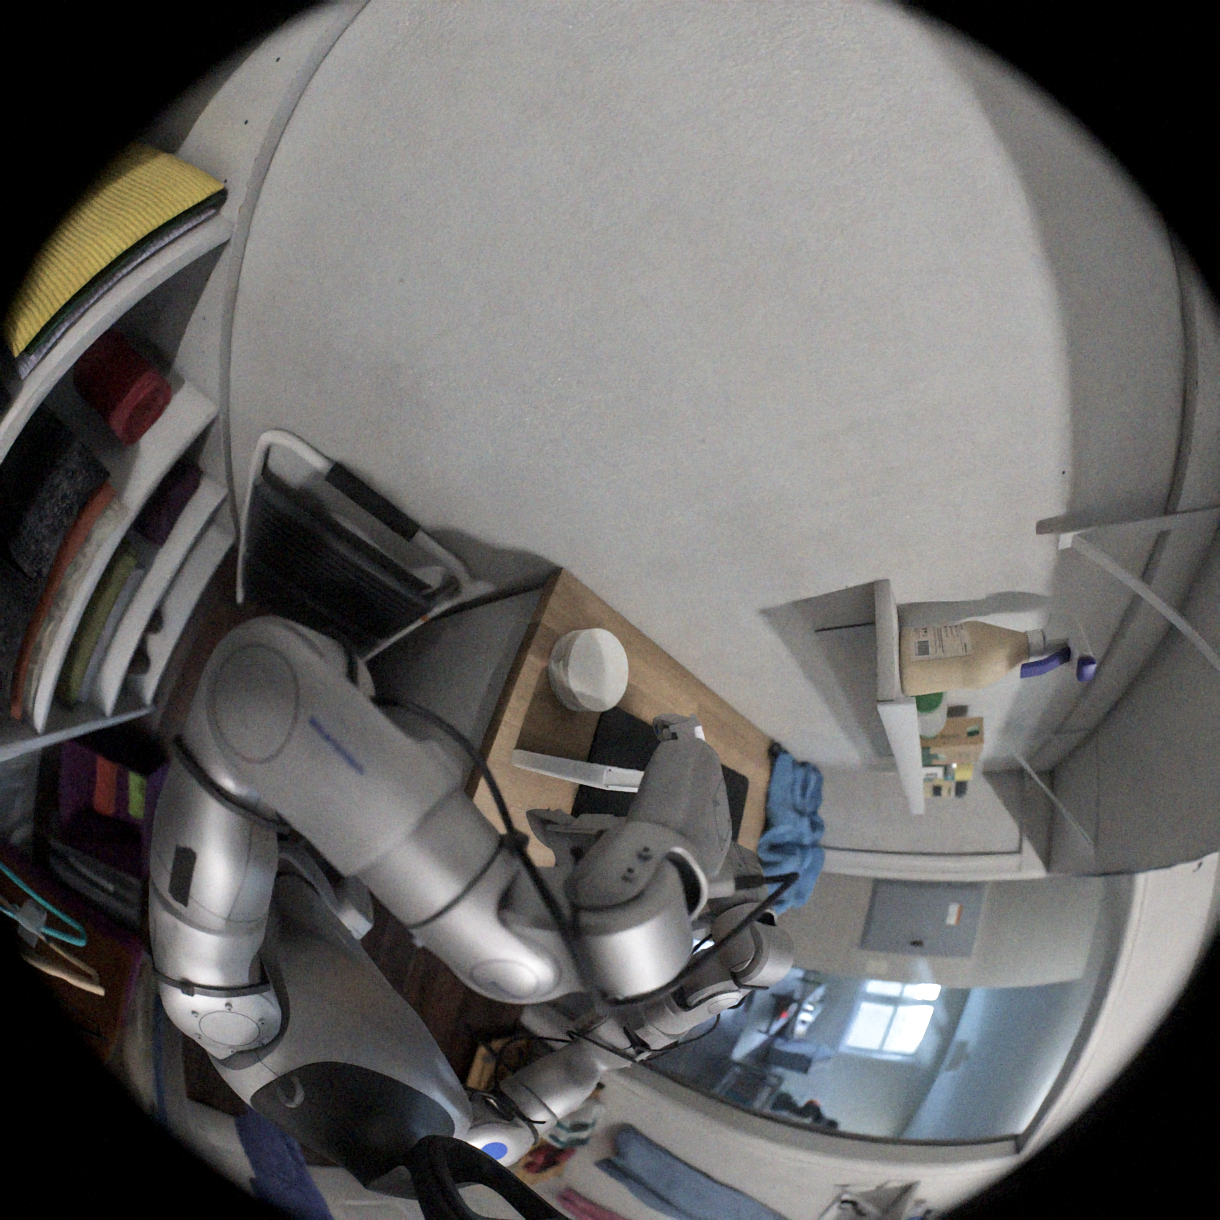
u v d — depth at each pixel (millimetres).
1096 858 279
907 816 895
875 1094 2021
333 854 106
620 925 115
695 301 203
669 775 203
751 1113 615
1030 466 191
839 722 732
